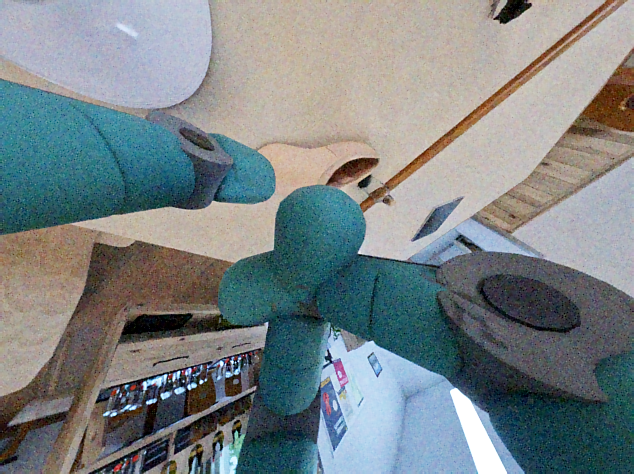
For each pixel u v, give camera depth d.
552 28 0.282
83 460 1.098
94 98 0.136
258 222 0.321
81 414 0.840
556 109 0.463
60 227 0.395
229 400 1.321
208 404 1.809
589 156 1.101
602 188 1.024
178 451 1.145
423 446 2.423
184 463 1.132
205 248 0.312
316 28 0.168
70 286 0.368
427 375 4.089
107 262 0.955
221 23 0.142
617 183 0.998
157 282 1.223
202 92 0.167
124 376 1.005
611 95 0.875
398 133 0.307
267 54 0.167
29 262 0.337
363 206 0.415
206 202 0.051
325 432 1.858
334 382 2.474
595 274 0.915
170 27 0.108
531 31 0.269
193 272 1.304
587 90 0.460
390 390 3.705
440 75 0.259
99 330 1.332
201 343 1.432
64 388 1.745
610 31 0.329
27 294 0.319
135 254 0.992
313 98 0.211
